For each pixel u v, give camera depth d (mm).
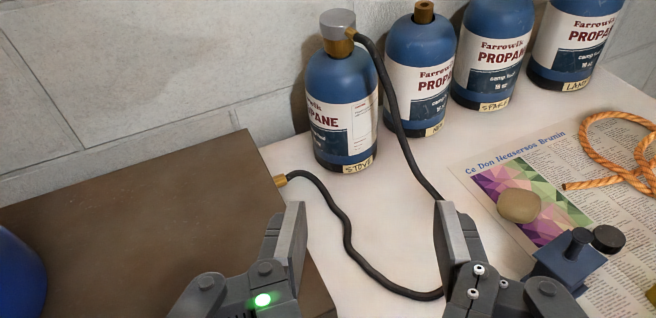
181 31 558
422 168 651
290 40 631
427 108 649
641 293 504
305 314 401
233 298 147
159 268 444
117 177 534
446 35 586
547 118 708
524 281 503
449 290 160
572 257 448
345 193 627
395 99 506
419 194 618
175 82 600
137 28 535
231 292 150
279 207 487
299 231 174
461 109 736
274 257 157
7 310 381
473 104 719
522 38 636
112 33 527
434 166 652
